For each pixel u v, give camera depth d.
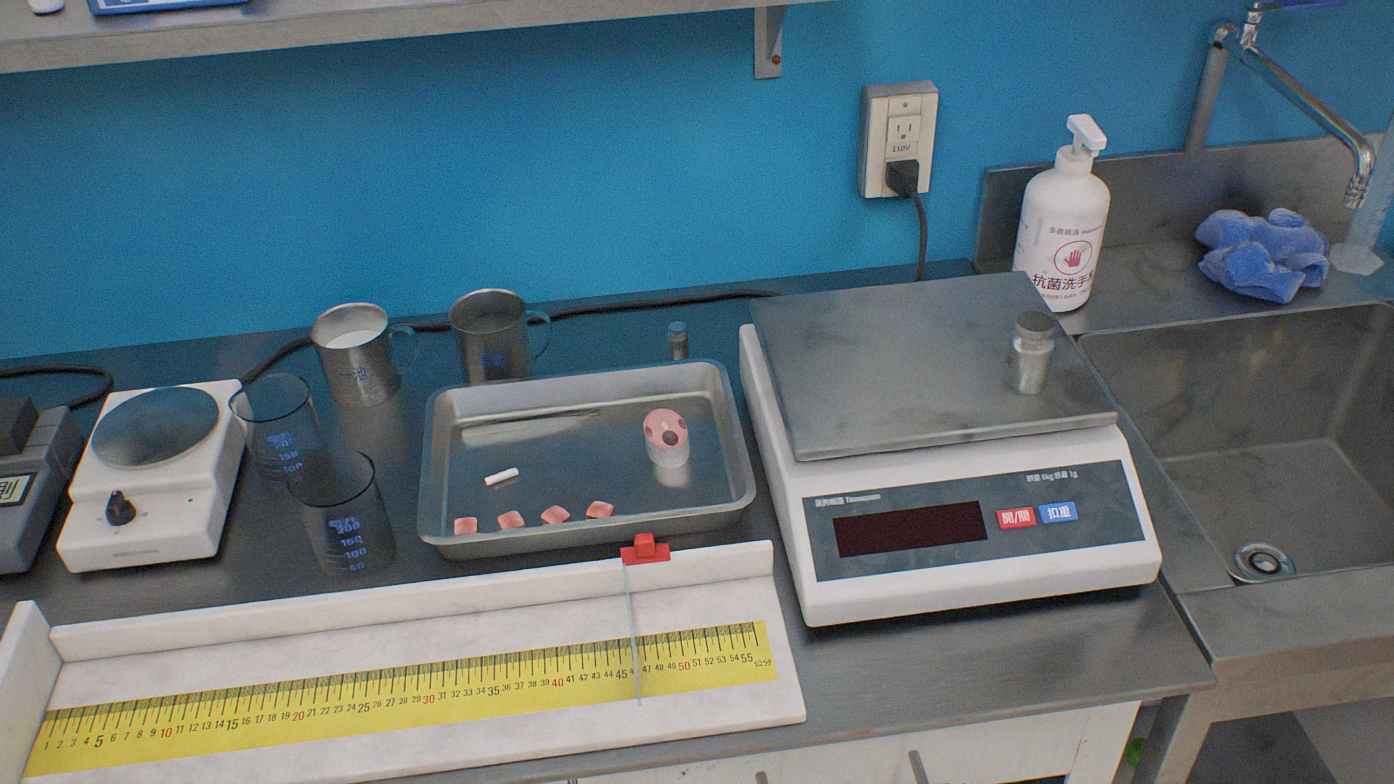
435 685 0.889
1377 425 1.295
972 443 0.972
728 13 1.135
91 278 1.226
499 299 1.202
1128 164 1.291
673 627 0.925
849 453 0.943
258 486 1.090
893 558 0.919
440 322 1.279
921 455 0.962
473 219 1.243
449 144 1.184
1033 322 0.950
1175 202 1.333
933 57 1.194
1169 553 0.982
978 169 1.287
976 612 0.940
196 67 1.099
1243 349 1.273
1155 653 0.902
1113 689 0.877
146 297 1.249
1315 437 1.380
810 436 0.947
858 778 0.951
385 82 1.133
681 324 1.206
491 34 1.117
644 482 1.070
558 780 0.843
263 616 0.913
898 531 0.928
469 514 1.045
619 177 1.234
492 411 1.149
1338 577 0.954
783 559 0.994
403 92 1.142
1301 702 1.084
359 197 1.208
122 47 0.928
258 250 1.231
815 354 1.033
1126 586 0.956
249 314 1.280
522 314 1.182
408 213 1.228
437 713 0.868
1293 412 1.348
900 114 1.191
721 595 0.949
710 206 1.271
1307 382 1.319
